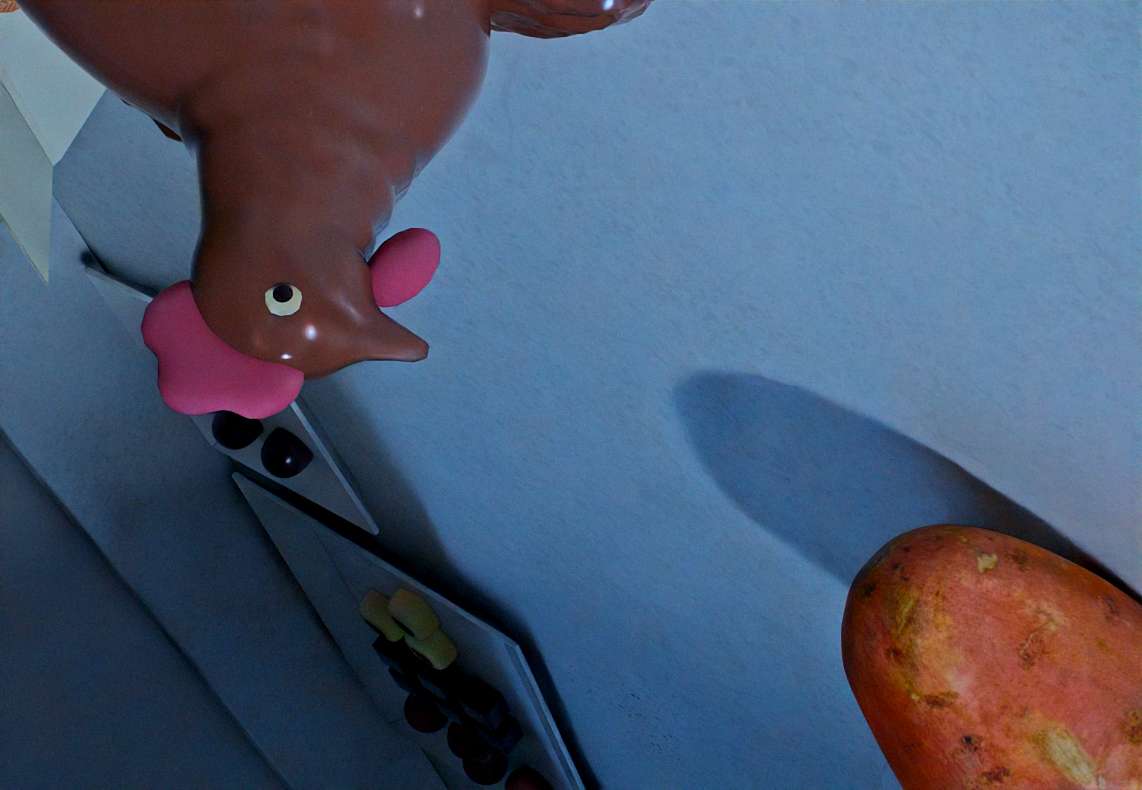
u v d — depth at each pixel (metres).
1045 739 0.564
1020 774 0.567
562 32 0.519
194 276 0.441
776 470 0.704
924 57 0.473
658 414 0.731
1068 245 0.494
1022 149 0.476
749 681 0.897
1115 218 0.475
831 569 0.741
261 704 1.291
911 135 0.499
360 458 1.009
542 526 0.912
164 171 0.862
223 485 1.174
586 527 0.876
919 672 0.570
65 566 1.116
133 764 1.234
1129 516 0.577
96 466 1.084
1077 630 0.570
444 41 0.453
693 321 0.654
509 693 1.165
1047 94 0.455
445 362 0.828
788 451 0.686
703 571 0.827
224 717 1.288
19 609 1.102
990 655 0.566
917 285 0.552
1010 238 0.507
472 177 0.675
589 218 0.644
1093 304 0.507
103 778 1.217
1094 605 0.578
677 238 0.617
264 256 0.431
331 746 1.375
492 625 1.046
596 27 0.506
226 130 0.443
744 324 0.634
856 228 0.548
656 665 0.965
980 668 0.566
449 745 1.268
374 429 0.958
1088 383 0.537
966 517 0.641
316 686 1.332
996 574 0.572
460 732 1.260
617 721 1.086
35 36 0.713
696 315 0.650
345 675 1.354
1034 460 0.586
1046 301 0.519
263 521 1.165
